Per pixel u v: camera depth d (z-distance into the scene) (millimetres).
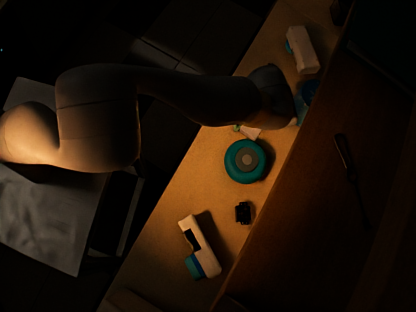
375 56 553
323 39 1081
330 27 1100
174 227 870
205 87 414
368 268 148
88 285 1622
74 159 317
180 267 845
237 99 451
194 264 791
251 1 2190
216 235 876
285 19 1084
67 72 308
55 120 431
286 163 523
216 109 432
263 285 470
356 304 140
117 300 615
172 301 821
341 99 564
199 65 2011
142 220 1743
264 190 921
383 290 128
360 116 560
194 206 890
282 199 506
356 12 578
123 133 324
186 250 858
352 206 516
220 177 918
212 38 2072
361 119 559
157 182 1803
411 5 618
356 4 632
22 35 1544
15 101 915
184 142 1876
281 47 1050
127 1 2089
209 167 922
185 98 406
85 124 306
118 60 1966
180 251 856
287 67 1032
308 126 543
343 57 590
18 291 1557
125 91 325
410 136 169
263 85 526
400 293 128
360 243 501
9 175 857
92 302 1601
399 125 567
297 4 1110
